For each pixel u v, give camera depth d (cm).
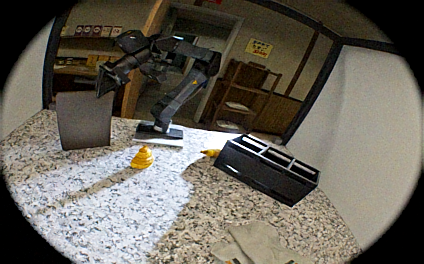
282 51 233.4
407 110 35.2
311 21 55.1
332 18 164.4
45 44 43.5
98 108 46.3
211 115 287.1
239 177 59.2
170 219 38.3
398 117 38.9
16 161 32.7
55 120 59.0
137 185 45.7
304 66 252.7
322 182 66.9
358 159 53.2
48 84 56.8
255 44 222.4
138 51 41.8
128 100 165.6
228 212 45.3
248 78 255.6
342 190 55.6
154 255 27.2
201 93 475.1
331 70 71.7
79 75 163.0
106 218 32.3
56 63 179.9
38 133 47.9
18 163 32.6
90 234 26.3
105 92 44.3
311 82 273.1
